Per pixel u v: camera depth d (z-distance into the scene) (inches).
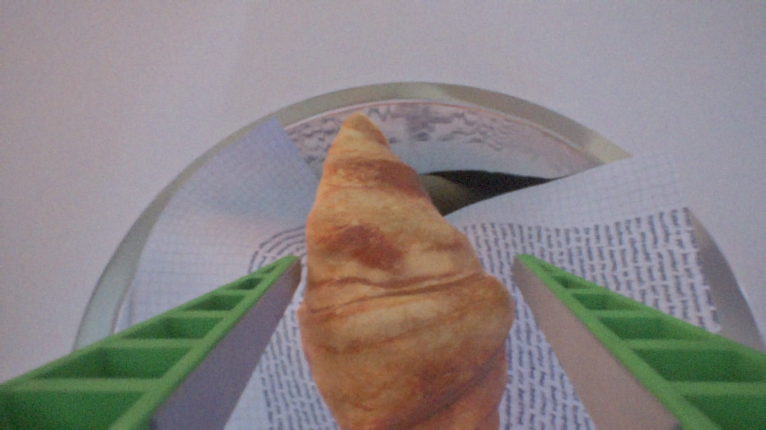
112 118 18.03
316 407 8.39
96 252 14.95
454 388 4.99
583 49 18.44
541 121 10.85
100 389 2.81
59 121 18.12
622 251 9.58
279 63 19.11
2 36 21.10
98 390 2.80
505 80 17.83
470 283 5.48
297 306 7.94
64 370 3.15
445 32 19.49
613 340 3.33
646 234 9.42
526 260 5.60
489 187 12.14
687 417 2.41
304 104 11.60
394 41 19.39
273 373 8.62
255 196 11.04
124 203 15.89
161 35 20.51
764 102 16.48
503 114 11.06
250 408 9.05
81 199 16.09
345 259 5.48
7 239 15.42
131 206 15.81
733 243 13.79
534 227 10.27
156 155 16.93
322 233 5.65
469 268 5.67
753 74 17.20
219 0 21.60
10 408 2.84
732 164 15.23
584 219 10.18
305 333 5.52
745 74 17.22
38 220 15.74
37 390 2.82
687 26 18.75
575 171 10.60
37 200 16.18
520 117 10.95
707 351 3.20
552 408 7.24
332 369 5.13
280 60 19.20
